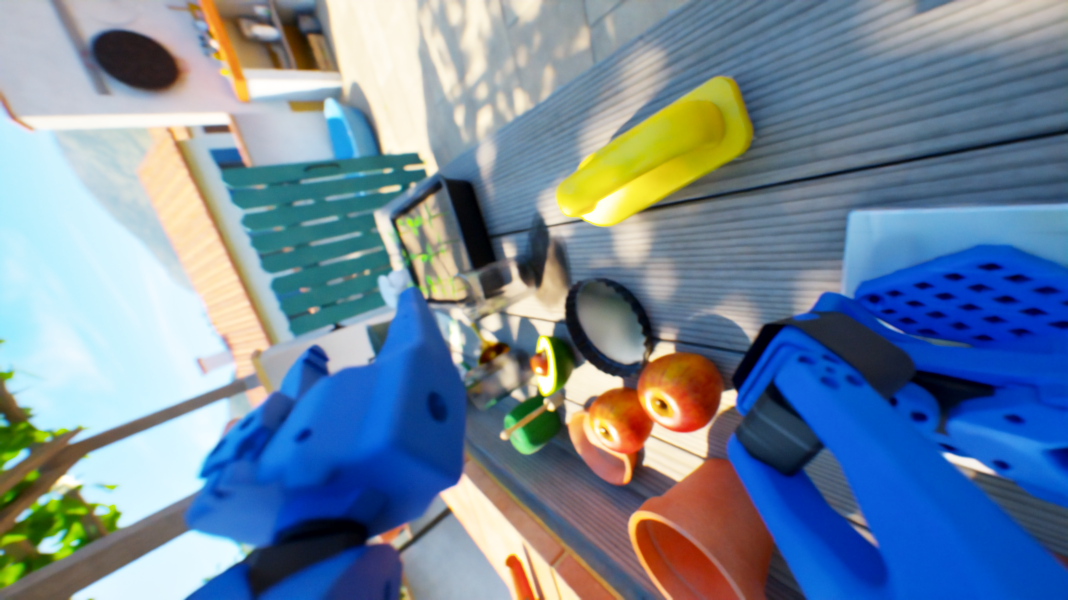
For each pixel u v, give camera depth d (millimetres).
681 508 275
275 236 1925
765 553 270
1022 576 73
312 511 87
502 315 591
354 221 2167
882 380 127
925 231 172
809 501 128
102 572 783
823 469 264
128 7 2824
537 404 546
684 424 272
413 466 89
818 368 118
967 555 76
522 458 586
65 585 752
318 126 3660
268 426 102
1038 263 141
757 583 242
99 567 781
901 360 134
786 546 122
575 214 276
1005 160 155
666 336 336
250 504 86
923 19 159
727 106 199
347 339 2103
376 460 84
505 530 508
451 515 4734
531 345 549
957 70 157
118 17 2793
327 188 2105
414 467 89
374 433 86
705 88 204
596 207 300
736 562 243
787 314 246
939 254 171
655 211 299
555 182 380
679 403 267
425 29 2010
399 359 104
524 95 1580
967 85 156
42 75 2575
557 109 343
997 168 158
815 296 229
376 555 87
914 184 179
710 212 263
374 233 2226
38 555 1338
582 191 242
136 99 2866
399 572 110
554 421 542
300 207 2011
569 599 393
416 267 731
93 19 2715
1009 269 145
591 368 447
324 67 3363
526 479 537
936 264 164
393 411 89
